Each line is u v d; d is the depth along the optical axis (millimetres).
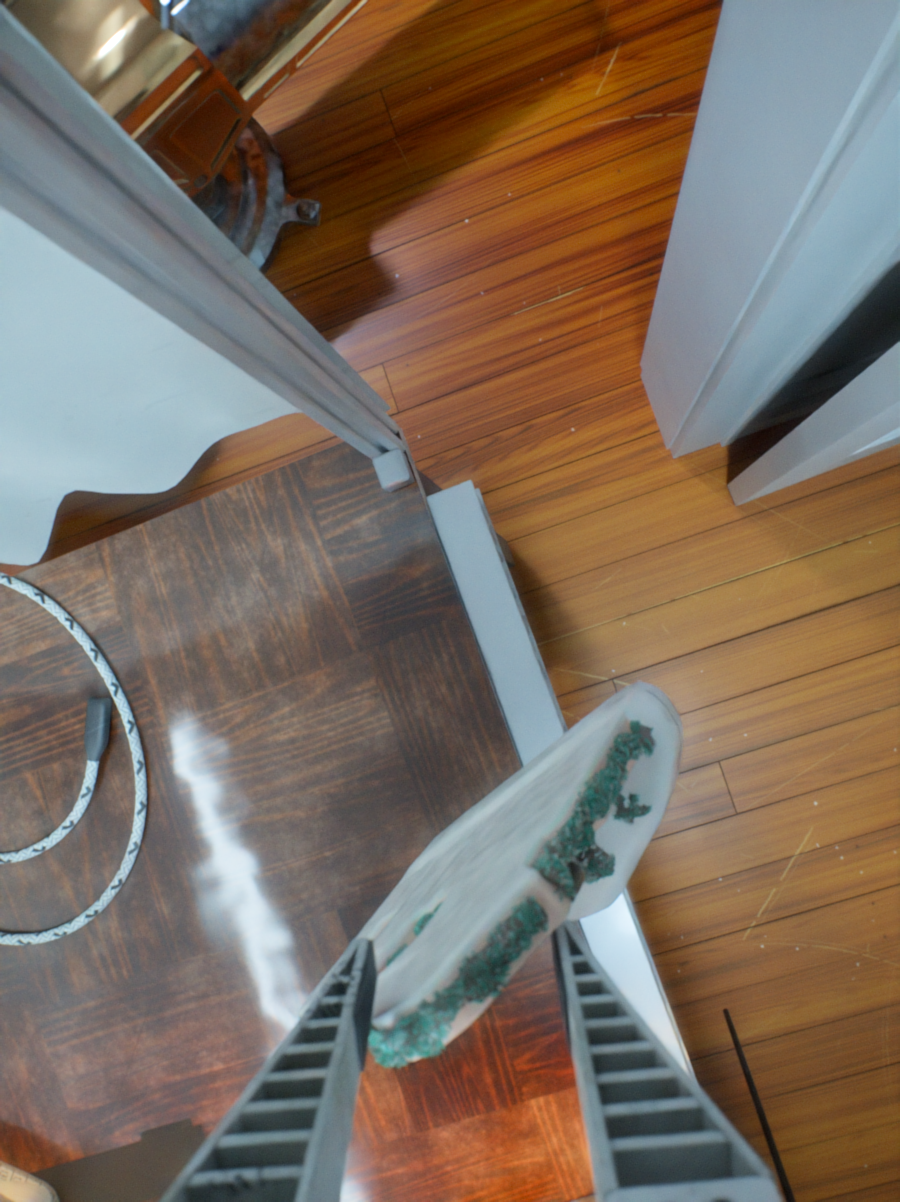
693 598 1389
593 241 1412
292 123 1478
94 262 230
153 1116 573
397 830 553
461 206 1440
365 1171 555
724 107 602
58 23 1053
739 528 1380
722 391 967
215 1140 161
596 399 1410
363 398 466
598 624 1408
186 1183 152
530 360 1424
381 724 555
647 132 1401
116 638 578
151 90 1070
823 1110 1359
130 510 1512
